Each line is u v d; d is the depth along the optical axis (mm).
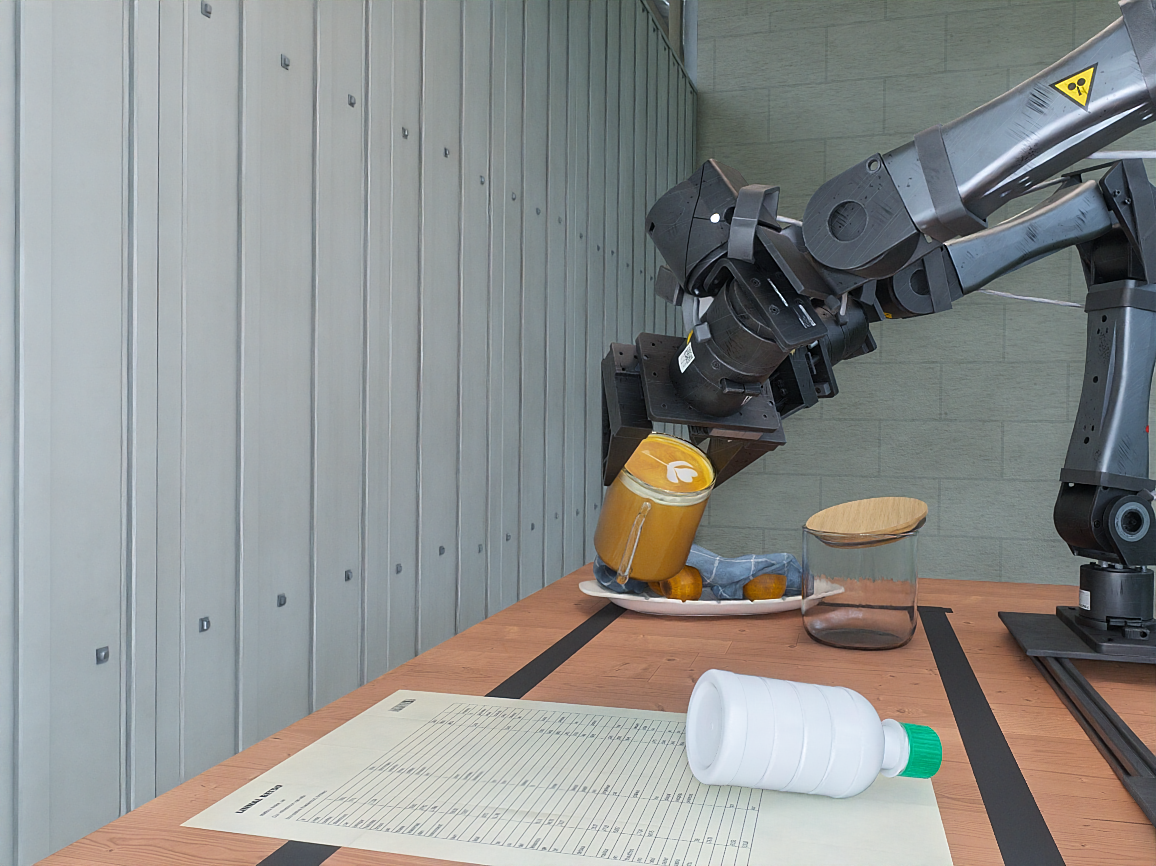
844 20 3562
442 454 1629
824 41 3583
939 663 970
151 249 969
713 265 662
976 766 681
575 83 2288
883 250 590
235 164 1104
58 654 876
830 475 3591
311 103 1247
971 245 918
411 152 1509
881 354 3535
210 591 1073
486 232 1798
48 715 857
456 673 915
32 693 841
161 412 997
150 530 973
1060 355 3366
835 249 607
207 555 1067
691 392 700
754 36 3656
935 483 3486
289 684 1218
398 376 1479
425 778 648
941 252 914
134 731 956
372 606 1397
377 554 1425
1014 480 3412
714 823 580
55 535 871
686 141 3504
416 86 1522
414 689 860
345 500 1338
